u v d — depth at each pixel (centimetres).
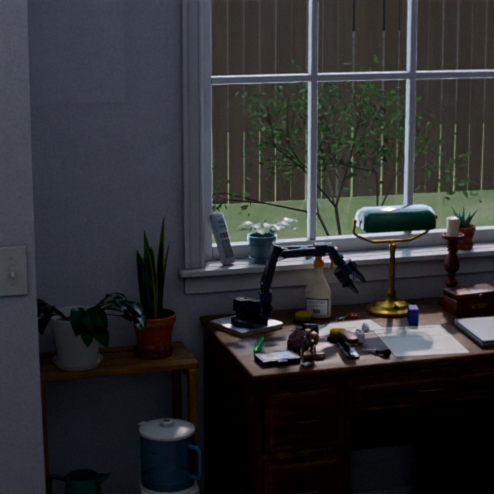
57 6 366.1
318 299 391.6
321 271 391.3
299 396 347.1
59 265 382.9
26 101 280.5
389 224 385.9
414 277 416.5
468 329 373.8
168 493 357.0
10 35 276.4
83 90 373.6
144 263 372.8
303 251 375.2
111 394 396.2
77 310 349.6
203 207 391.4
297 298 406.6
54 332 365.5
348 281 378.1
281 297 405.0
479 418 378.6
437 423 409.2
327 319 392.6
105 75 374.4
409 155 415.5
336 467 355.2
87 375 364.9
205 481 408.1
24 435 296.9
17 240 286.6
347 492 358.1
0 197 283.4
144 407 400.2
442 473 407.4
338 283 409.5
